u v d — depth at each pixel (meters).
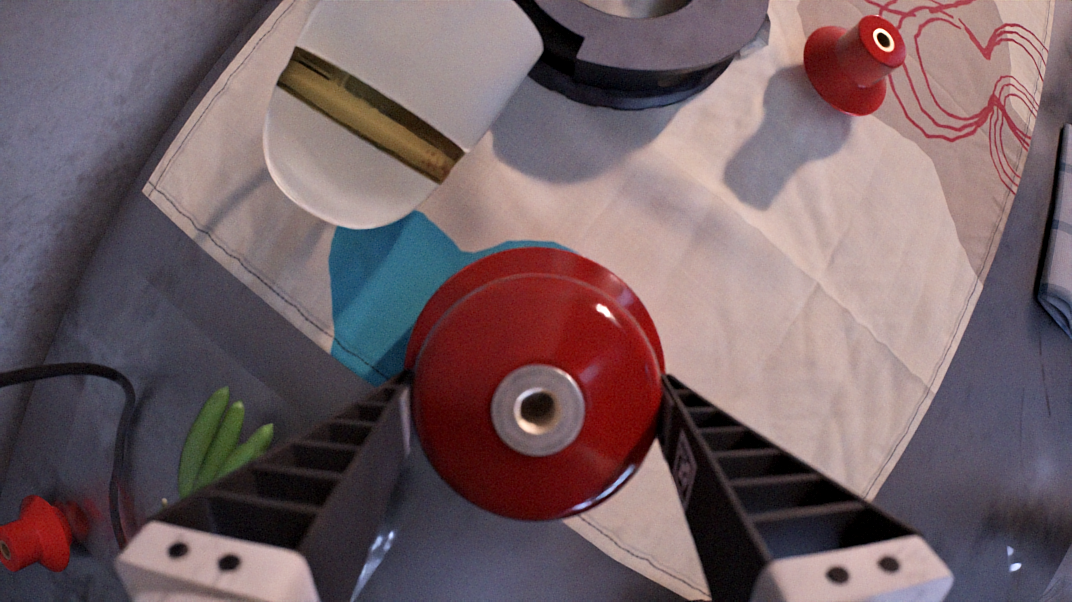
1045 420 0.238
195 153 0.241
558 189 0.241
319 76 0.160
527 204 0.237
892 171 0.243
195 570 0.069
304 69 0.162
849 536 0.091
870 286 0.240
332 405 0.237
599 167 0.241
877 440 0.236
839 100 0.224
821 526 0.090
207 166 0.241
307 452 0.116
